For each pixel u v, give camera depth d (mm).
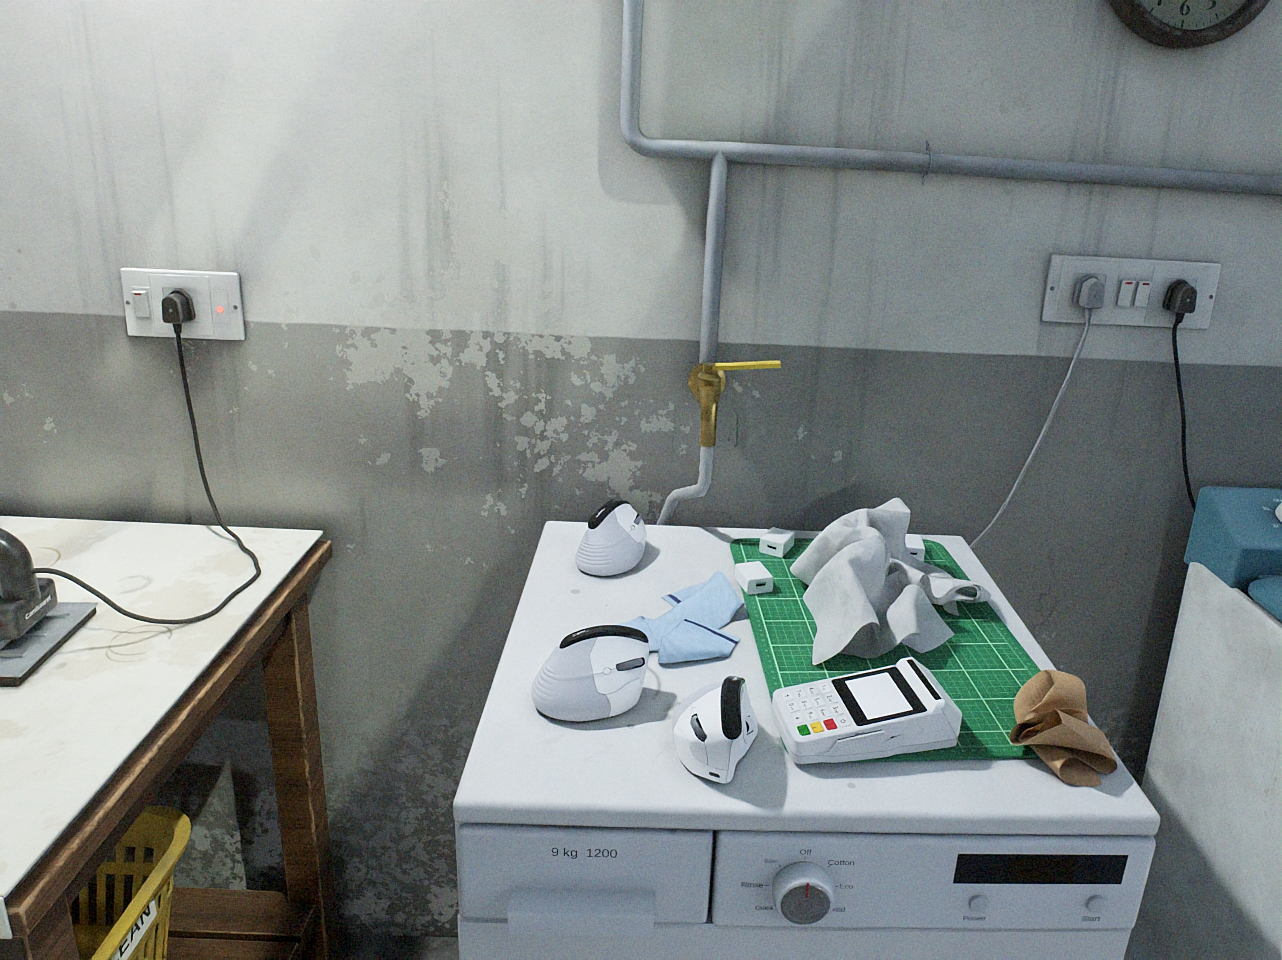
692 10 1123
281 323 1222
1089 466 1310
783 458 1295
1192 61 1154
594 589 1052
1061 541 1343
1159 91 1164
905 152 1157
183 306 1184
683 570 1110
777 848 721
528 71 1139
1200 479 1321
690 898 734
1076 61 1151
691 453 1289
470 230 1193
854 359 1256
